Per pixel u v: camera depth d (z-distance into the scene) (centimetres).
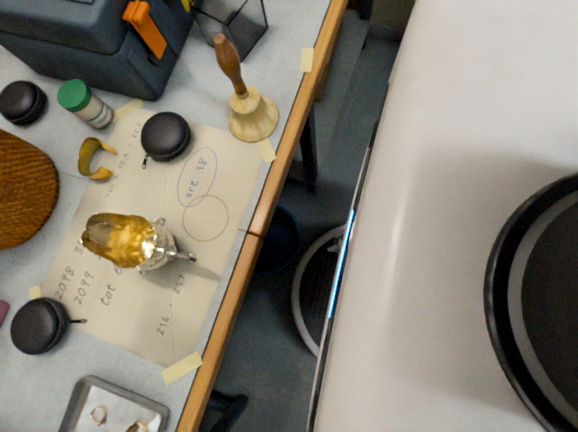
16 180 43.7
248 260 44.3
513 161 10.5
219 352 42.4
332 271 104.9
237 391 125.8
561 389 8.5
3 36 46.6
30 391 44.8
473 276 9.9
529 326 8.9
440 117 11.2
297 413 121.0
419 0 13.7
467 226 10.3
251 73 50.6
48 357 45.4
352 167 138.5
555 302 7.9
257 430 121.7
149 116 51.7
